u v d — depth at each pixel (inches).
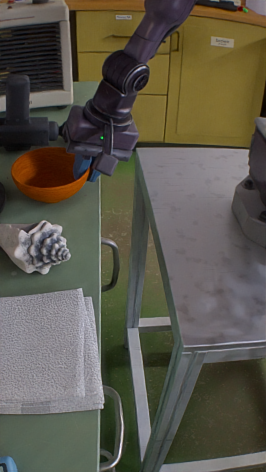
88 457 15.89
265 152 27.41
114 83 20.37
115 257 29.45
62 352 18.12
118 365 58.56
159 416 32.77
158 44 19.22
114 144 23.23
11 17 28.26
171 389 27.54
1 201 26.17
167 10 16.98
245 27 67.14
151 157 36.90
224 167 35.70
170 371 27.67
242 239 29.45
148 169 35.60
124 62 19.47
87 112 21.95
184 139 88.62
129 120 22.43
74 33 87.25
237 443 49.74
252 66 73.54
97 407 17.12
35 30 29.44
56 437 16.51
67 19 28.98
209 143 88.79
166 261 28.27
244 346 24.03
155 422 33.99
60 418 17.06
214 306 25.58
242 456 43.26
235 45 70.59
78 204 26.17
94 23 70.32
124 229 76.99
